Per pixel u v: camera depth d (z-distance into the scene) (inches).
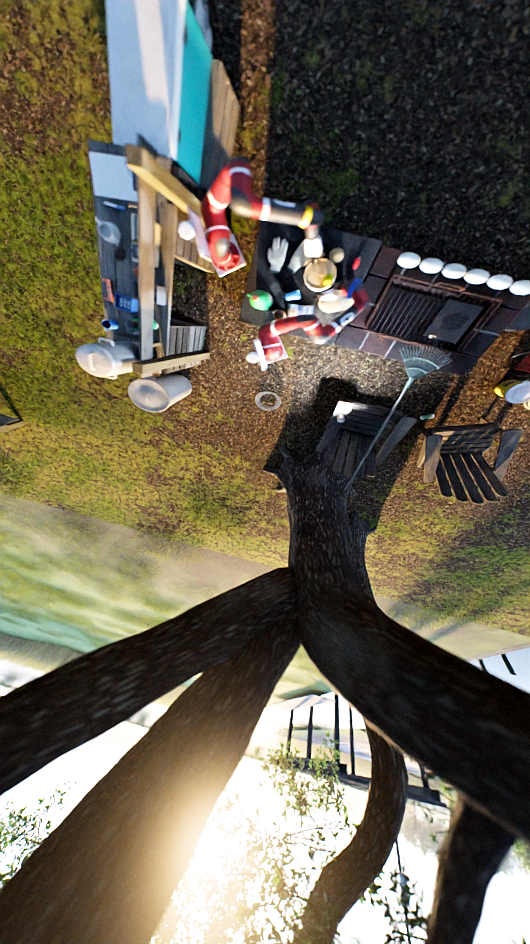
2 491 220.23
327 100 65.96
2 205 92.91
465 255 79.09
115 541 240.36
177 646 58.24
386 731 40.72
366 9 57.43
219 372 117.78
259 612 68.09
